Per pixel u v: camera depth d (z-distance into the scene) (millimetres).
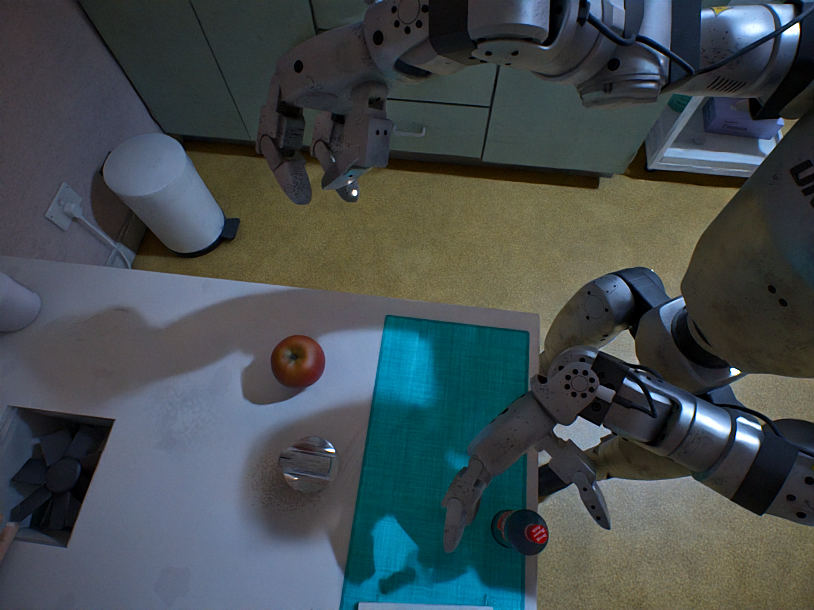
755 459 357
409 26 283
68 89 1258
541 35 267
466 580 524
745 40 349
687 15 335
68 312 668
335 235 1610
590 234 1601
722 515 1235
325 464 522
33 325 660
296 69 327
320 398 612
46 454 634
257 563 534
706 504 1247
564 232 1606
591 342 795
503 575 524
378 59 304
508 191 1680
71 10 1240
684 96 1618
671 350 637
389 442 587
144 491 568
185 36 1303
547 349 957
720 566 1187
